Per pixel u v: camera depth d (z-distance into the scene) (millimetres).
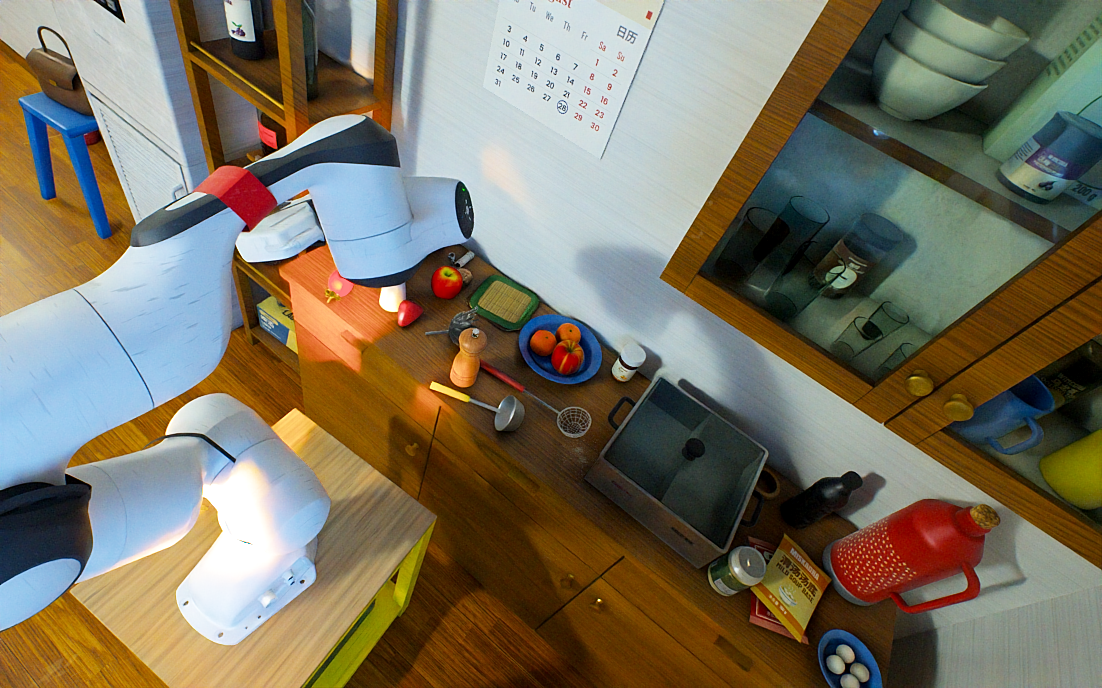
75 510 389
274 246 631
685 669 1182
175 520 563
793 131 618
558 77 1059
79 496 401
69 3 1392
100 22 1350
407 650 1557
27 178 2308
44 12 2274
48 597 383
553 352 1254
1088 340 562
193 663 830
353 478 1077
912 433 727
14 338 358
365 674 1496
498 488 1242
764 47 836
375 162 524
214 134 1410
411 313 1238
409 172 1471
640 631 1210
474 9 1092
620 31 944
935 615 1232
